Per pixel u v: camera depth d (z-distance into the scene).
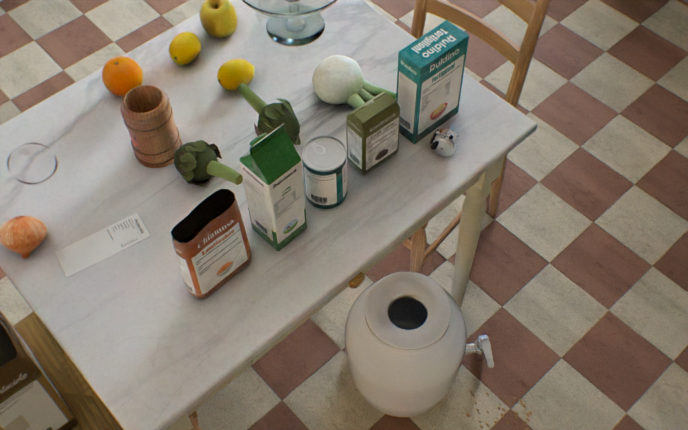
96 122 1.510
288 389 1.994
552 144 2.458
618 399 1.965
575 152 2.438
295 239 1.344
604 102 2.560
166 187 1.414
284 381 2.007
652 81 2.612
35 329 1.591
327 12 1.687
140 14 2.849
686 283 2.158
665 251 2.219
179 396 1.181
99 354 1.223
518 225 2.279
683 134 2.474
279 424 1.941
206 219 1.220
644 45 2.714
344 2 1.706
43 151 1.469
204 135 1.486
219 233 1.193
